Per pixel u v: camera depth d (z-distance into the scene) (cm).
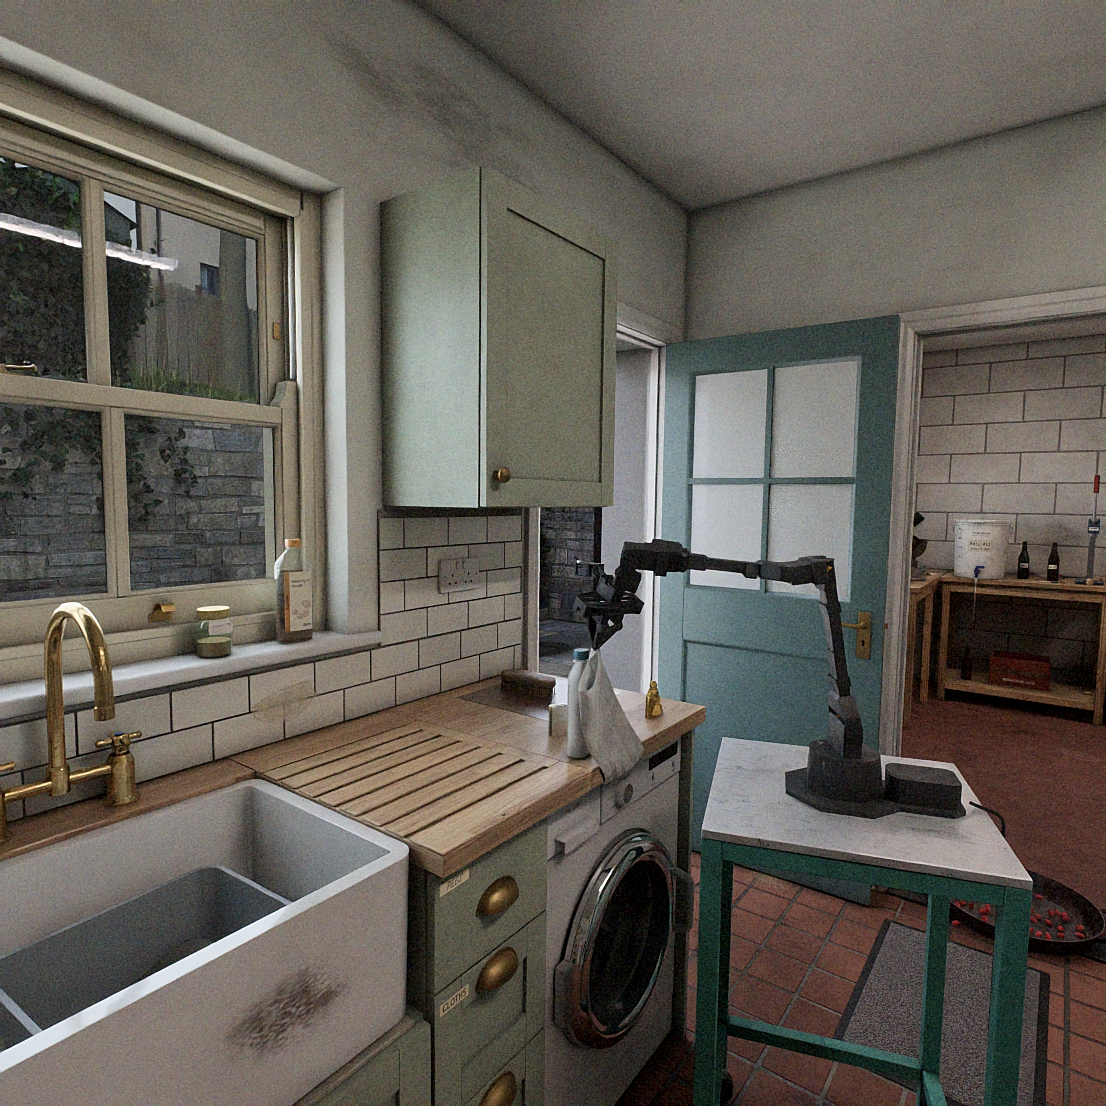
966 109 207.6
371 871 98.4
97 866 107.6
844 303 250.7
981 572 479.1
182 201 140.7
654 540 131.9
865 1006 194.9
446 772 131.6
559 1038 140.0
